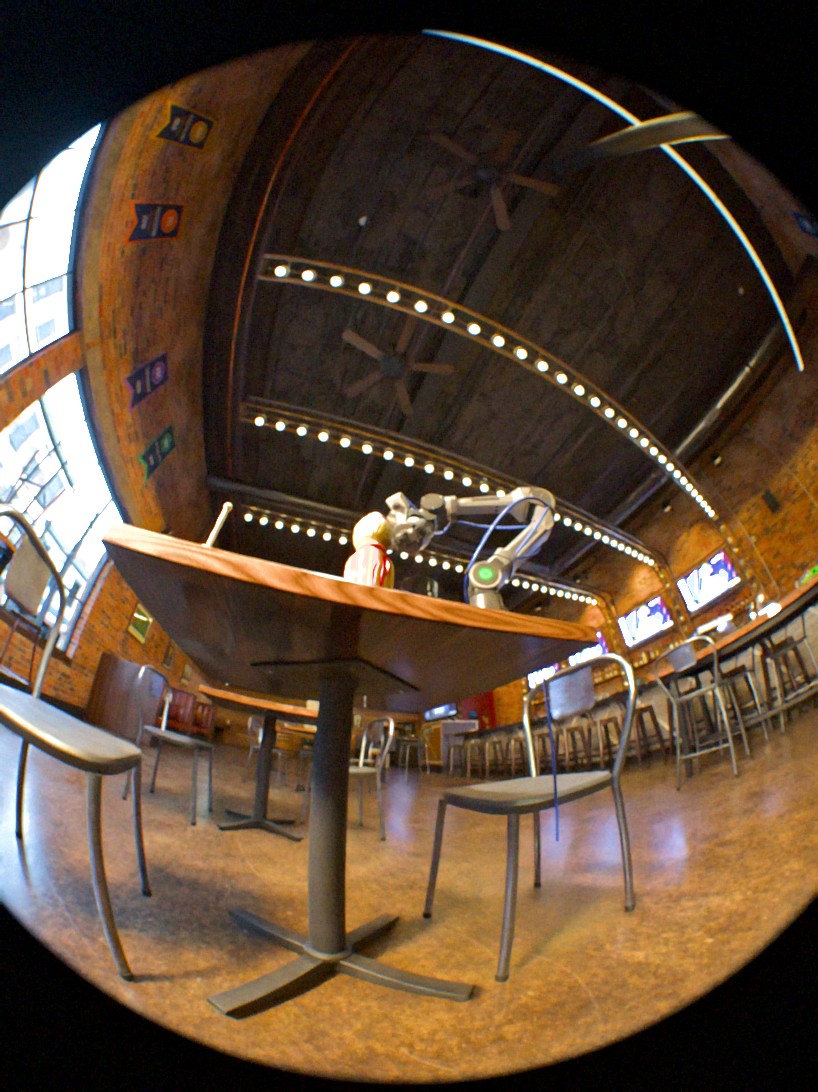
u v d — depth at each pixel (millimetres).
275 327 3510
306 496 5300
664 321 2804
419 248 2506
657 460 3494
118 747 354
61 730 240
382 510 6908
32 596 344
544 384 4301
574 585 8553
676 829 538
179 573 285
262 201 1774
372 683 605
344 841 401
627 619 6071
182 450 4394
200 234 1739
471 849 1010
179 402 3681
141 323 1929
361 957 209
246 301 3103
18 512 257
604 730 3241
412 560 8453
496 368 4128
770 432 2852
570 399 4456
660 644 5122
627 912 221
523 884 562
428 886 495
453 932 339
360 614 344
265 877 559
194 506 5668
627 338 3292
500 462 5720
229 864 573
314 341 3823
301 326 3593
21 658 1209
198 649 528
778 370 2200
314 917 266
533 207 1745
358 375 4354
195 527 6005
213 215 1632
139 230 884
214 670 678
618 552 7166
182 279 2100
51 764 526
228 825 926
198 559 285
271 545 7956
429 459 3950
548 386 4321
